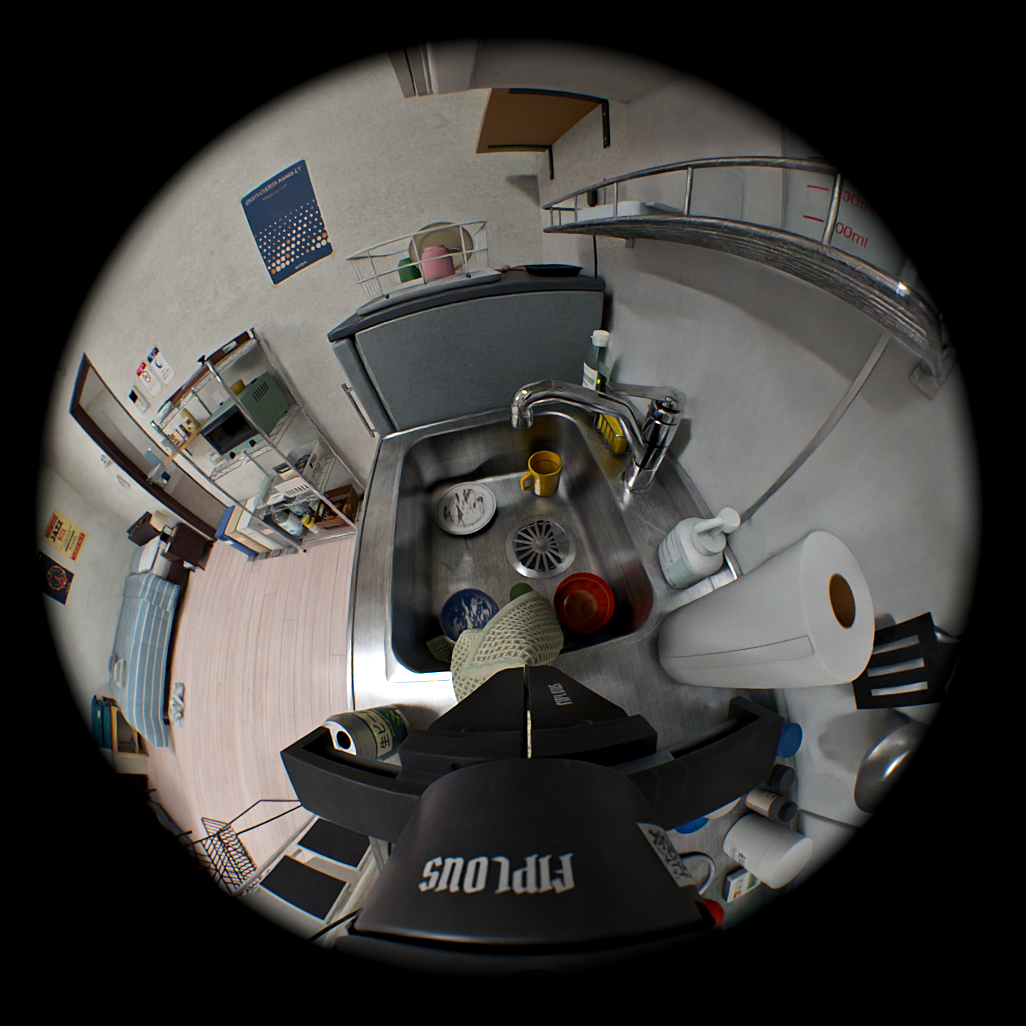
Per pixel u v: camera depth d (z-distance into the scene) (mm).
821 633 68
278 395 755
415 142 218
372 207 381
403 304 349
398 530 422
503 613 230
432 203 425
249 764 549
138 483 670
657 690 238
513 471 681
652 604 306
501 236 566
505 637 177
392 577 364
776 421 168
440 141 233
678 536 279
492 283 366
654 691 238
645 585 335
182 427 624
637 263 274
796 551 103
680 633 224
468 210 469
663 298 265
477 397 555
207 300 338
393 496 452
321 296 582
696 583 278
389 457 519
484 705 83
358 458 1297
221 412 547
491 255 623
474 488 655
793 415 144
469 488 657
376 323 362
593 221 141
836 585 84
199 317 364
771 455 185
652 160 105
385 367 443
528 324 425
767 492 199
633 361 411
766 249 53
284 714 801
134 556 888
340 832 342
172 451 633
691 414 306
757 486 214
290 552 1360
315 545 1419
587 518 556
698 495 327
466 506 637
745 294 139
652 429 300
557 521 593
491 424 551
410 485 522
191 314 328
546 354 487
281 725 759
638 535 361
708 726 193
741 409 212
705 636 177
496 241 580
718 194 81
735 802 77
